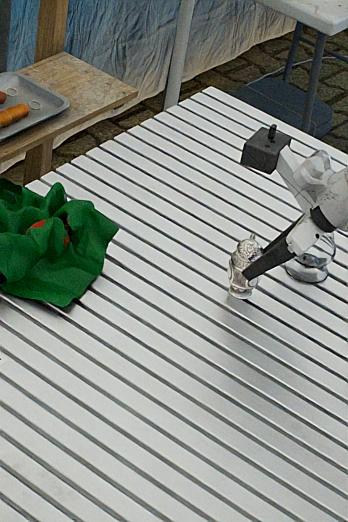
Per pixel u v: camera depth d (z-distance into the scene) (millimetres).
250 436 1492
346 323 1694
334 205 1545
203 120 2097
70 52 3398
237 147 2043
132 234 1803
